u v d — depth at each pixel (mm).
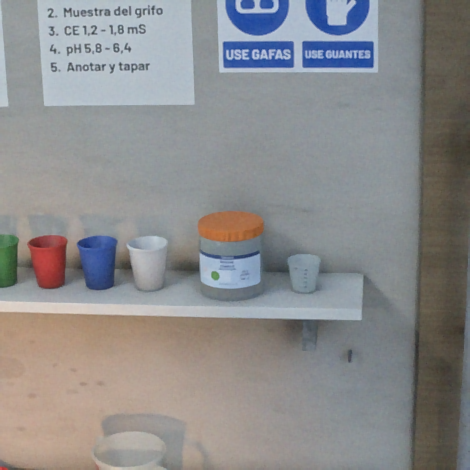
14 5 1739
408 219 1775
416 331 1834
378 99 1720
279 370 1886
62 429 1974
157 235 1834
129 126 1781
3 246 1761
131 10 1718
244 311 1694
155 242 1786
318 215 1791
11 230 1863
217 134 1768
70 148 1804
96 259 1748
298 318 1687
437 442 1872
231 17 1703
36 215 1849
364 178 1762
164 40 1727
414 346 1843
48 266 1763
